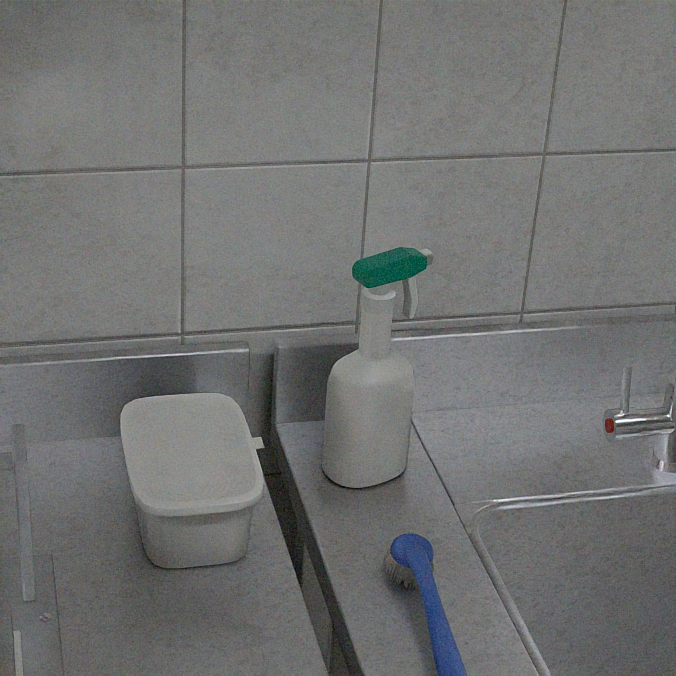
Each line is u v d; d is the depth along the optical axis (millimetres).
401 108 1482
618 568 1565
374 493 1489
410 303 1448
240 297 1550
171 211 1479
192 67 1406
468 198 1555
